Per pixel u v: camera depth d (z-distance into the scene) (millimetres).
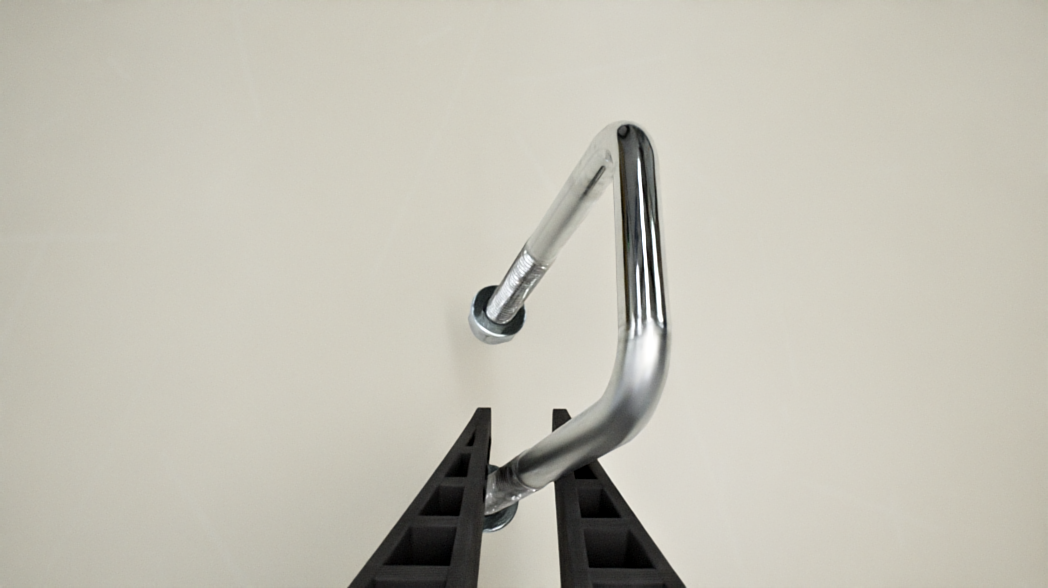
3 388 244
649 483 238
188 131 275
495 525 181
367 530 232
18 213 264
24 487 234
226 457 238
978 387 250
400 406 244
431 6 295
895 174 275
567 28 293
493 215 267
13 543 229
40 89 280
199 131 275
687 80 286
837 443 243
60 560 227
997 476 240
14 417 241
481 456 143
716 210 269
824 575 230
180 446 239
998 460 242
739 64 289
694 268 262
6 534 229
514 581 228
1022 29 297
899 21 297
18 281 256
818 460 241
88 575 226
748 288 260
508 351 251
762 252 264
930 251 265
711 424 244
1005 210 271
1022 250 266
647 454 241
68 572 226
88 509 232
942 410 247
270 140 275
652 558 106
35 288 255
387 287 257
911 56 292
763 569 230
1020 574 231
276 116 278
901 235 267
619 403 104
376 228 264
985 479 240
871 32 295
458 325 253
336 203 267
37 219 263
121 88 281
